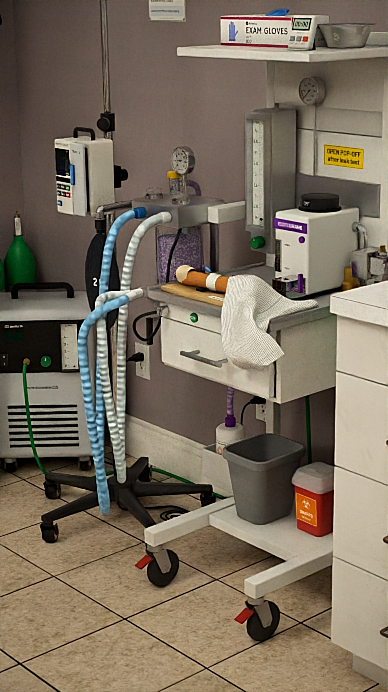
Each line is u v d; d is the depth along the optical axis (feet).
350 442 8.439
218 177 11.549
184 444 12.730
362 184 9.659
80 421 12.751
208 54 9.340
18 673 9.273
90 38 12.623
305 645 9.601
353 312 8.084
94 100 12.782
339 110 9.775
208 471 11.276
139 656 9.480
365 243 9.652
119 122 12.534
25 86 13.702
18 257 13.839
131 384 13.289
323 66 9.755
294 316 9.017
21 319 12.427
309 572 9.805
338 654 9.465
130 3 12.024
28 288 12.862
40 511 12.120
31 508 12.193
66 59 13.013
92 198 10.675
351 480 8.505
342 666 9.299
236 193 11.402
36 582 10.687
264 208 10.056
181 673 9.238
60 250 13.821
